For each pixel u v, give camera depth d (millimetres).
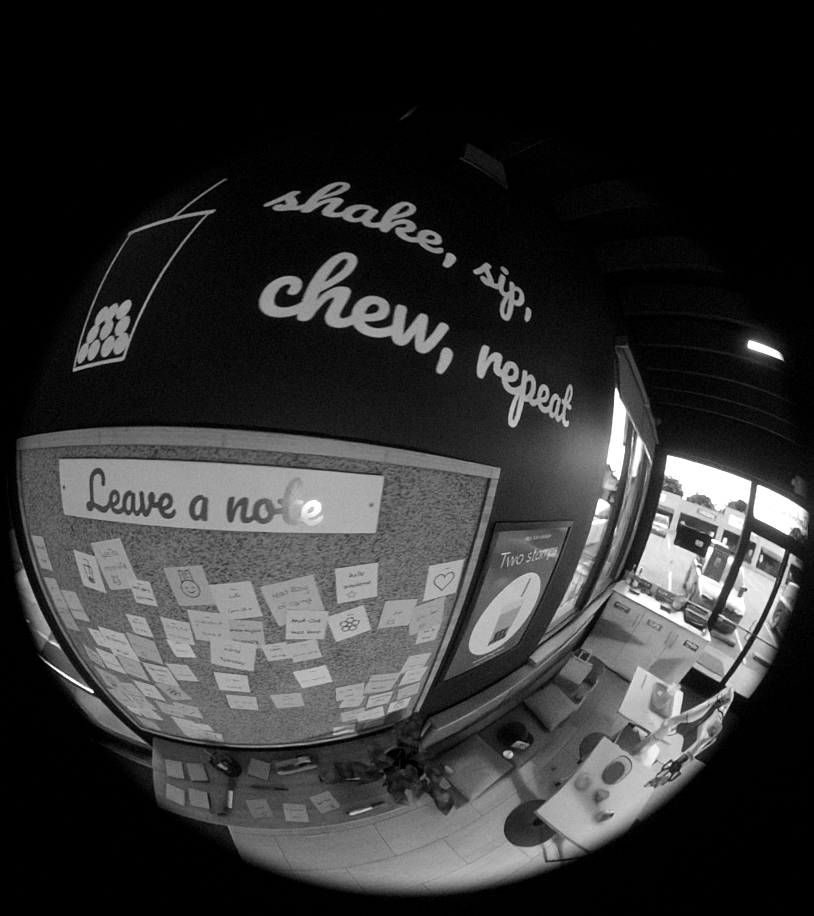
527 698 1108
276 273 204
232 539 279
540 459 568
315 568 351
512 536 590
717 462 1086
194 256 119
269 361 252
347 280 255
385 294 288
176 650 247
